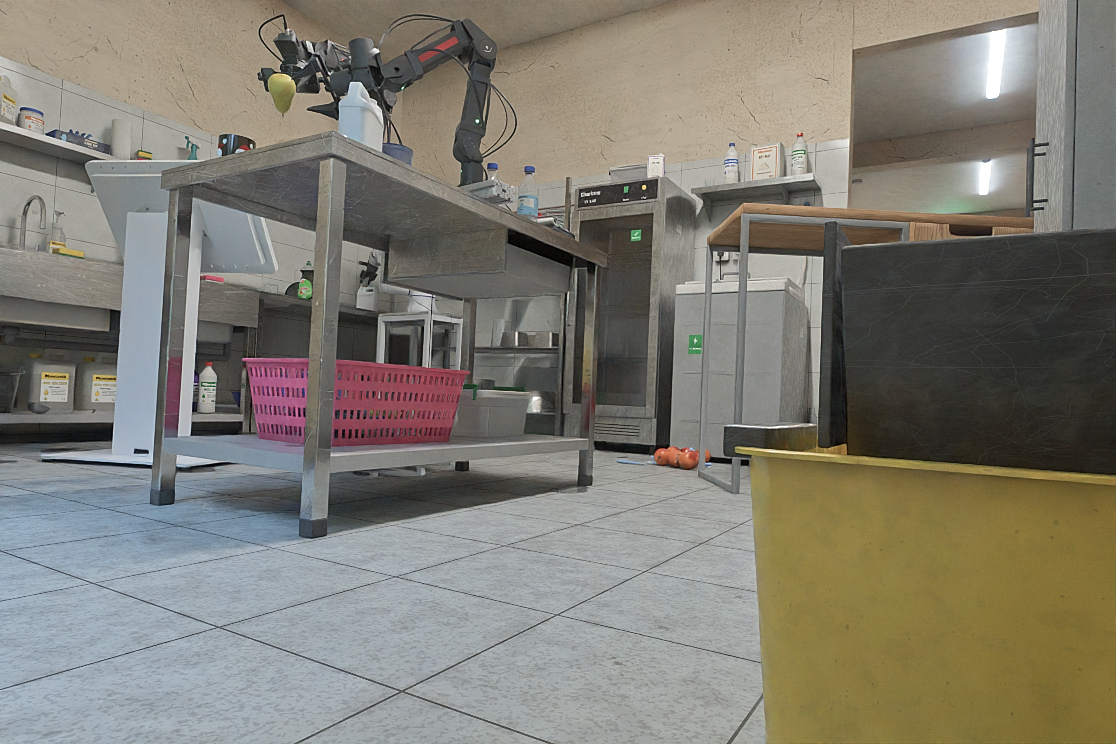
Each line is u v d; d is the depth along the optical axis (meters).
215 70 4.160
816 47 3.883
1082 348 0.372
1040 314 0.376
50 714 0.596
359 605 0.933
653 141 4.374
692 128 4.242
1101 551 0.349
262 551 1.210
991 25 3.489
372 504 1.754
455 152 1.813
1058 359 0.379
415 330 4.460
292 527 1.426
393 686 0.683
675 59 4.324
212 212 2.497
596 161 4.581
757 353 3.338
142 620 0.838
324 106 1.777
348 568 1.122
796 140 3.915
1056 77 1.548
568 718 0.631
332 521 1.508
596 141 4.589
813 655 0.423
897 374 0.423
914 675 0.395
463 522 1.565
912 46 3.723
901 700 0.399
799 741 0.429
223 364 4.243
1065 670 0.358
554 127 4.767
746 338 3.369
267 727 0.590
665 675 0.740
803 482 0.424
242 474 2.219
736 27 4.130
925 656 0.392
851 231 2.485
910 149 6.294
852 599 0.411
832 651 0.418
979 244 0.379
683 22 4.309
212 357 4.064
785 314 3.308
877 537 0.403
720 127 4.150
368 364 1.603
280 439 1.653
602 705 0.661
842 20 3.818
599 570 1.182
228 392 4.276
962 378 0.406
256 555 1.180
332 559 1.176
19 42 3.301
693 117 4.243
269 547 1.242
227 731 0.580
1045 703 0.363
